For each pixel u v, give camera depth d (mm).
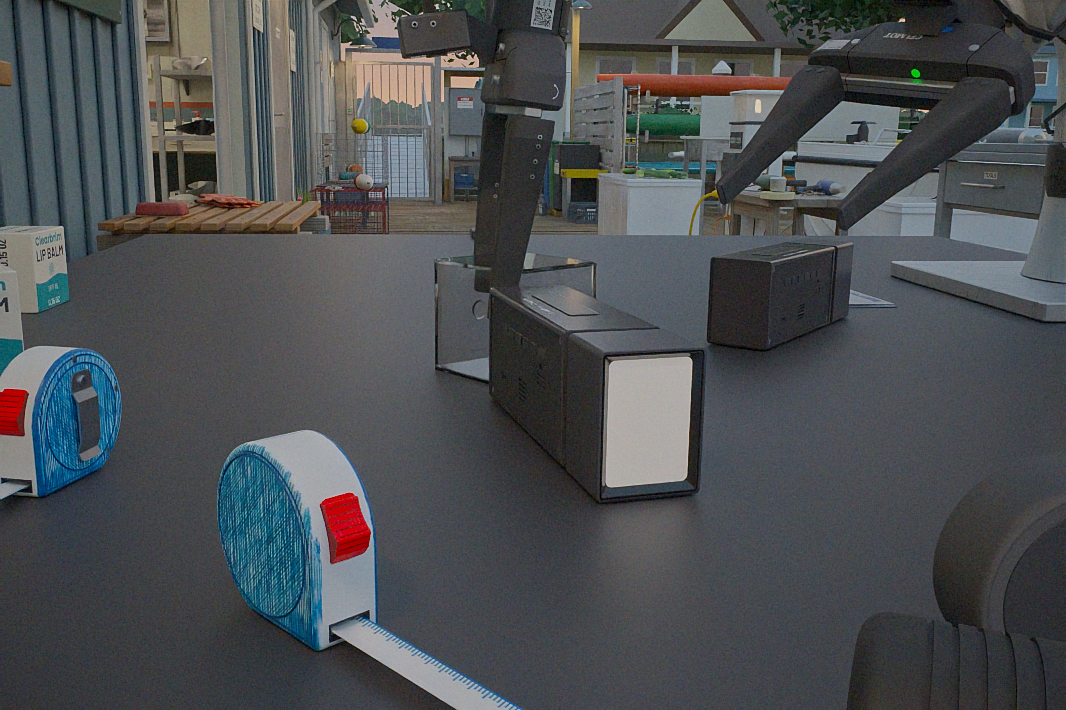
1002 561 275
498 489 461
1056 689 160
